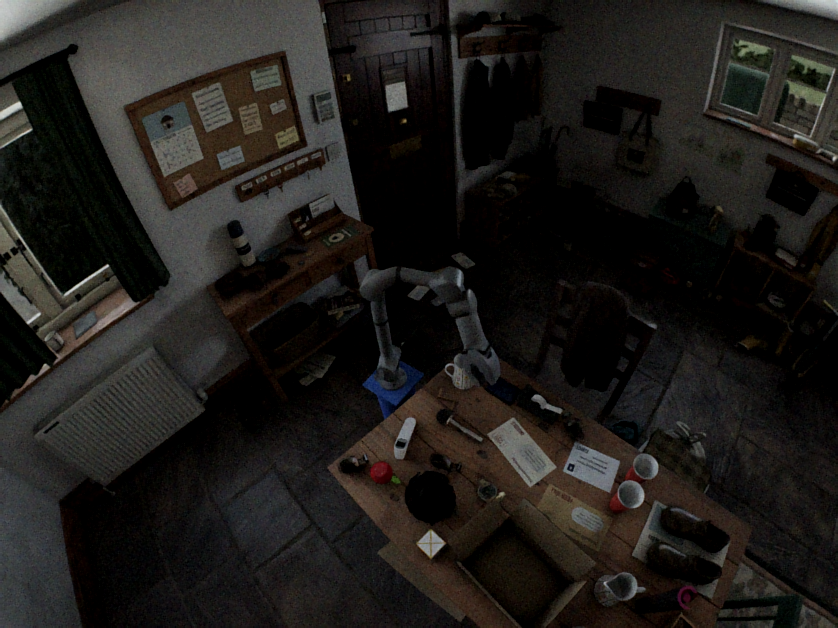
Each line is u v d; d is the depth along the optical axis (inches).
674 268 103.68
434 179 107.29
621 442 40.42
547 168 121.82
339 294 93.27
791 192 70.13
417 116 90.34
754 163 77.38
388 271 37.82
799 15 44.91
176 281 64.59
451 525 36.32
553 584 30.18
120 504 65.91
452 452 42.66
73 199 41.29
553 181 130.34
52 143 34.83
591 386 53.07
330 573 56.93
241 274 67.64
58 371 51.40
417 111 89.43
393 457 42.90
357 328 101.54
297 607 52.33
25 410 47.54
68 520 56.79
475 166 111.39
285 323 87.17
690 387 75.49
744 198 85.51
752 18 54.51
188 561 57.67
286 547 60.70
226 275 68.50
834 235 64.60
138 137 46.33
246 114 58.35
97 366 57.86
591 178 127.17
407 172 98.32
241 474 72.19
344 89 71.22
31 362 44.43
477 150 107.30
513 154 126.53
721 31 65.44
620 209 124.49
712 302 94.62
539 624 24.90
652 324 43.36
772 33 53.18
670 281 99.55
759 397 69.26
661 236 101.81
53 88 31.15
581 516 34.89
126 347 61.58
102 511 64.15
